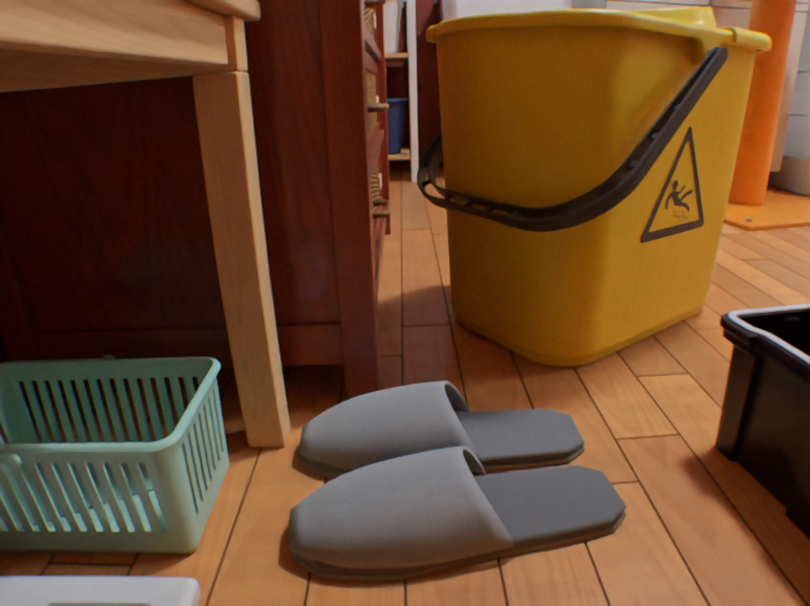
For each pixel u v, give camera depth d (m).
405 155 2.056
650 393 0.653
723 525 0.446
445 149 0.753
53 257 0.570
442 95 0.724
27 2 0.183
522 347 0.733
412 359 0.749
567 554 0.428
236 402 0.651
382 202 1.005
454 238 0.789
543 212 0.617
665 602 0.378
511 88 0.602
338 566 0.404
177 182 0.547
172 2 0.311
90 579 0.369
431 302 0.940
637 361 0.729
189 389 0.506
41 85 0.421
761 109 1.523
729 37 0.636
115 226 0.561
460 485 0.417
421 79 2.289
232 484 0.512
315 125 0.532
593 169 0.600
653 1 1.698
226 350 0.616
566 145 0.592
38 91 0.502
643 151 0.592
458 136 0.708
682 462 0.529
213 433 0.523
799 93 1.896
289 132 0.534
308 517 0.424
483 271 0.754
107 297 0.591
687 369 0.705
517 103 0.607
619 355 0.749
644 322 0.761
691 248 0.773
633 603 0.380
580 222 0.590
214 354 0.618
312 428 0.543
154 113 0.518
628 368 0.713
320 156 0.544
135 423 0.606
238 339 0.517
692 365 0.714
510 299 0.724
